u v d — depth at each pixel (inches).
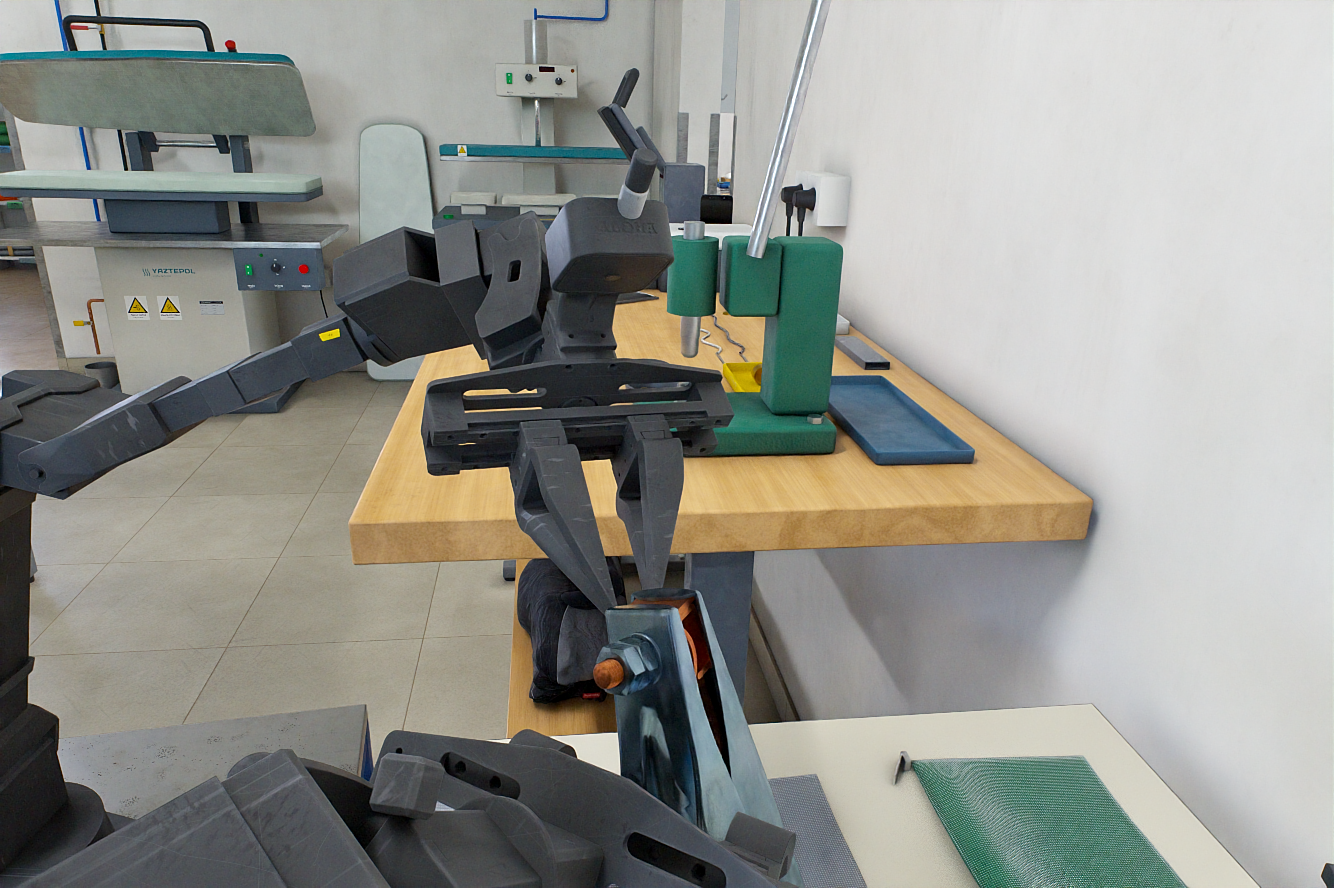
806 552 68.00
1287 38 23.27
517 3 149.34
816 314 33.68
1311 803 22.98
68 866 6.07
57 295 156.43
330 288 161.83
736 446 33.90
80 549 99.60
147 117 136.35
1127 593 30.17
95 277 156.18
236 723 36.33
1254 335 24.54
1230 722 25.68
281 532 104.82
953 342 42.72
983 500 30.90
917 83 46.25
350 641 84.17
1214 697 26.29
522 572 72.10
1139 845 23.54
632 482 17.44
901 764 26.26
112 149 149.44
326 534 104.66
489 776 11.57
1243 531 25.07
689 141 128.59
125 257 135.91
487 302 18.19
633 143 74.22
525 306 17.82
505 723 73.67
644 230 14.75
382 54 149.50
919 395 42.27
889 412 39.36
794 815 24.26
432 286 18.63
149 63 128.40
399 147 152.84
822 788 25.31
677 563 97.17
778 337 33.94
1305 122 22.77
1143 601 29.36
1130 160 29.58
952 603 43.37
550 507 15.39
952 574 43.31
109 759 34.17
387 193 154.42
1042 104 34.73
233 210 155.15
